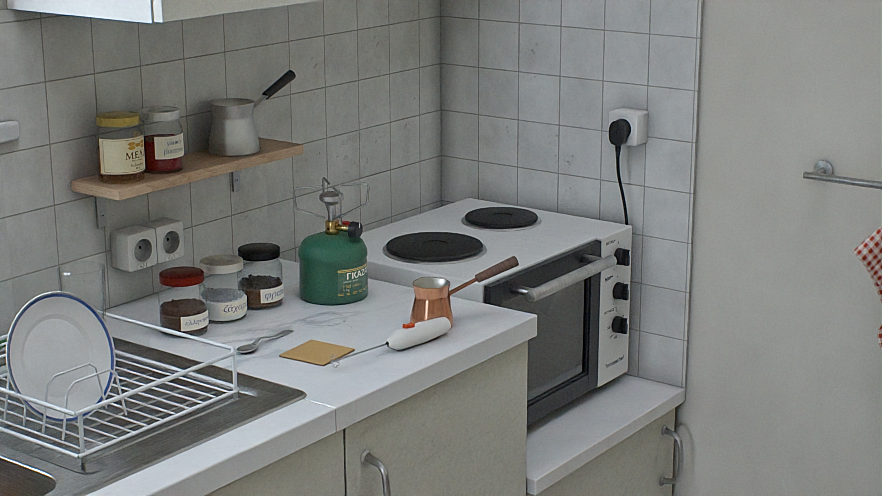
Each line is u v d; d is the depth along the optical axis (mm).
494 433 2492
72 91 2418
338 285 2557
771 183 2816
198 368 2077
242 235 2793
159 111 2474
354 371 2255
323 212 2970
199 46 2628
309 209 2934
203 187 2691
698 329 2979
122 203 2542
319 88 2902
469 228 2959
